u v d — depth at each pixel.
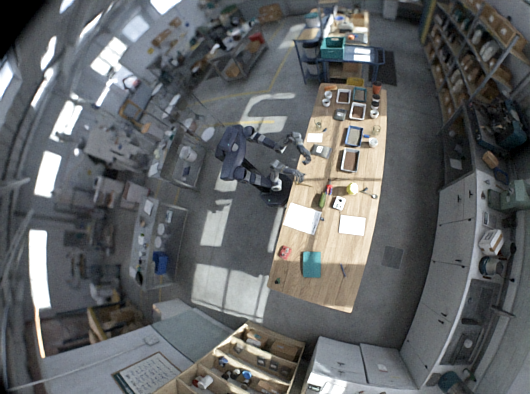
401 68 2.237
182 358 1.420
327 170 1.435
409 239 1.975
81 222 3.297
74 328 2.446
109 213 4.337
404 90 2.189
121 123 2.579
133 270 2.139
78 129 2.566
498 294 0.852
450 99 1.652
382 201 2.131
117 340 1.099
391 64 2.289
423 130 2.052
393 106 2.219
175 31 2.297
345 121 1.449
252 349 1.757
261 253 2.473
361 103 1.430
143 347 1.257
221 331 2.277
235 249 2.592
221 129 3.045
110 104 3.383
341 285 1.289
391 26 2.402
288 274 1.409
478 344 0.831
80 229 3.277
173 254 2.711
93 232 3.065
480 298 1.024
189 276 2.790
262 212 2.549
